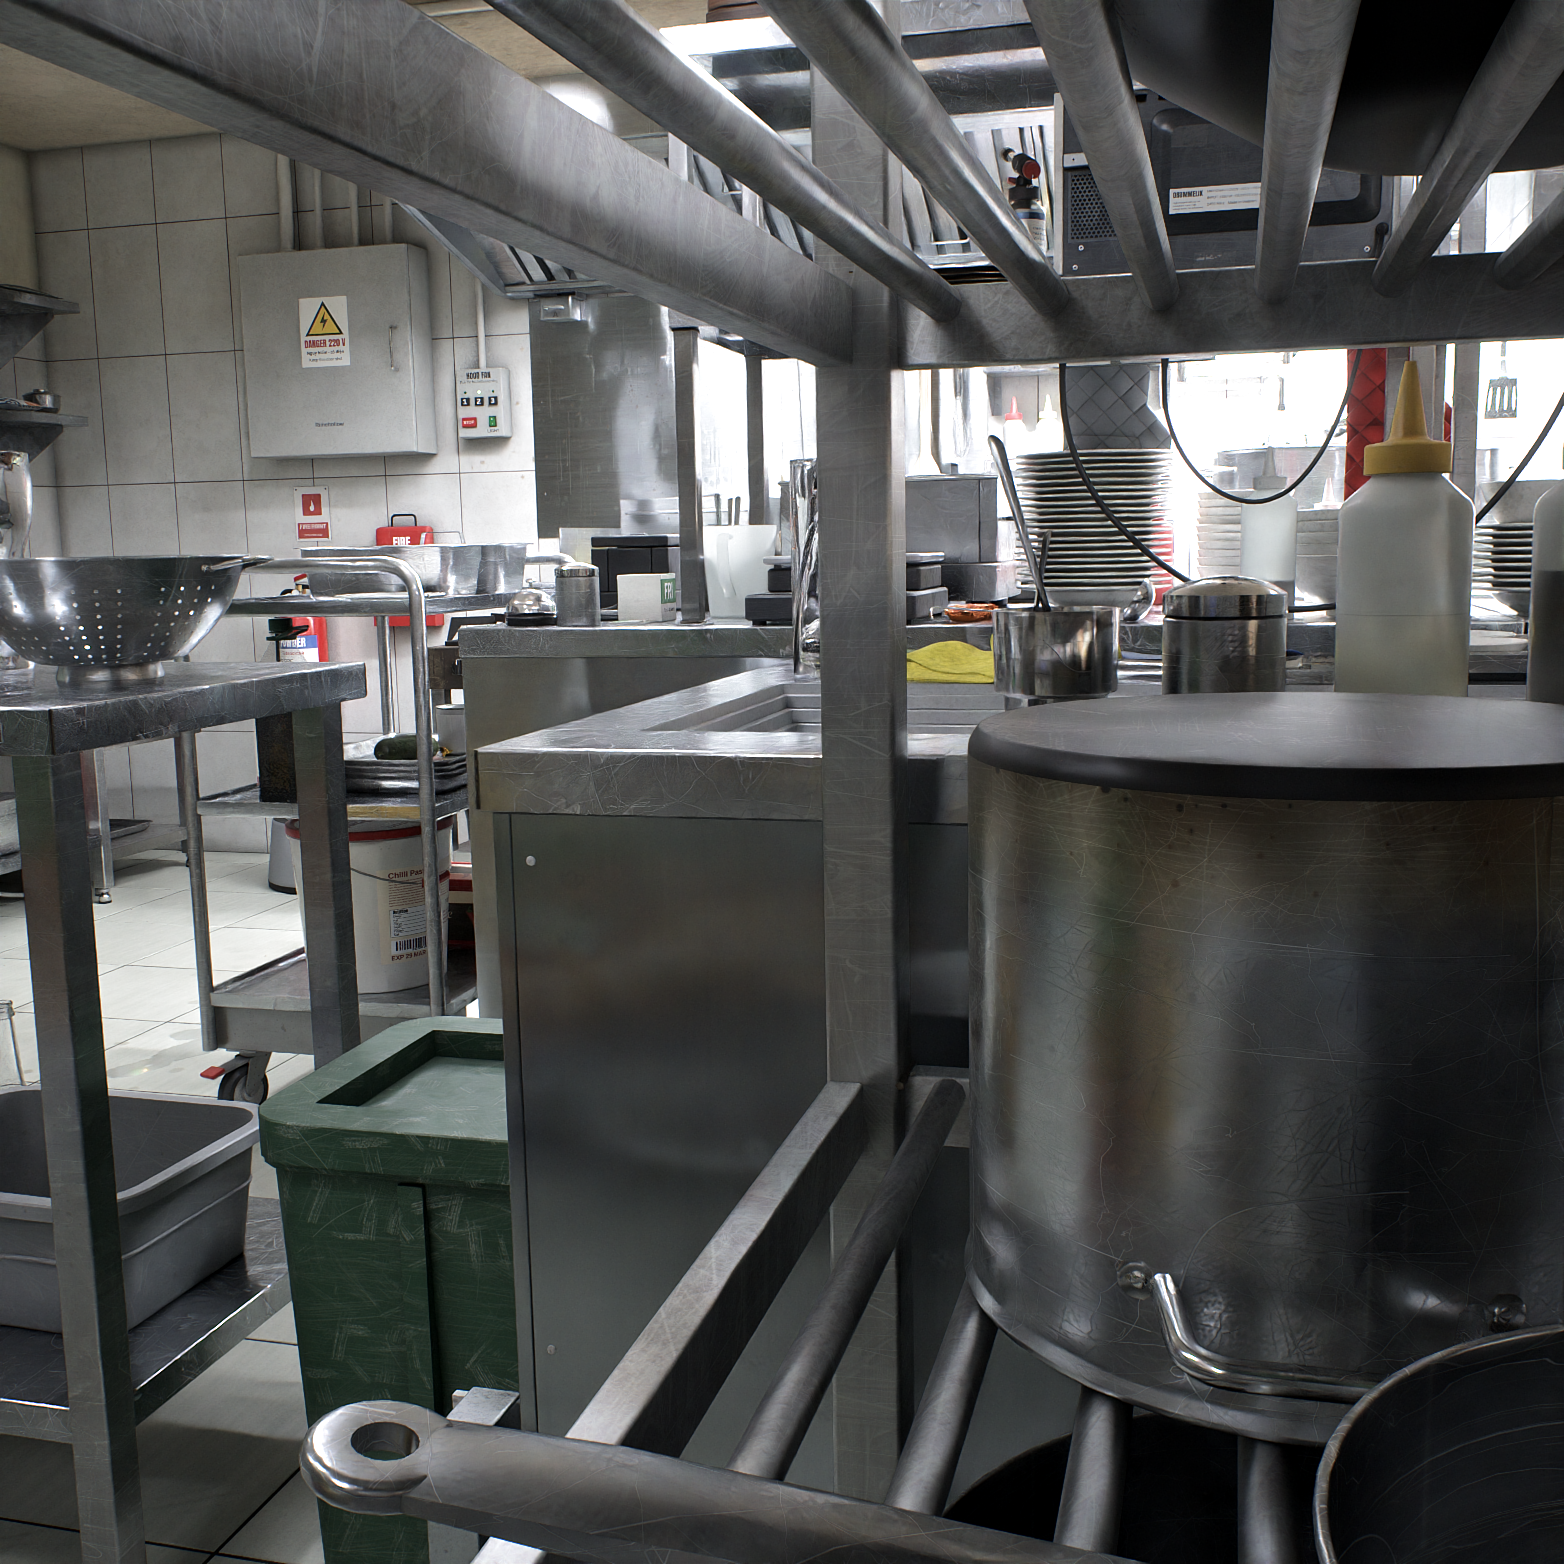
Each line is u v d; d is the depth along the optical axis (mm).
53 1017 1409
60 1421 1471
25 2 266
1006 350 836
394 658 5151
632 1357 597
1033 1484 750
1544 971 507
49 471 5355
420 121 393
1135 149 487
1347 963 506
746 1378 1030
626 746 1006
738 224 644
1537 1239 520
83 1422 1464
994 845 594
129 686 1546
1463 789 495
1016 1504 744
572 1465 303
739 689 1382
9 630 1574
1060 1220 574
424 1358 1449
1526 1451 379
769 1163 781
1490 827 497
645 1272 1039
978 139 3993
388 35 378
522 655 2524
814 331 762
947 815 941
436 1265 1442
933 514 2741
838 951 886
